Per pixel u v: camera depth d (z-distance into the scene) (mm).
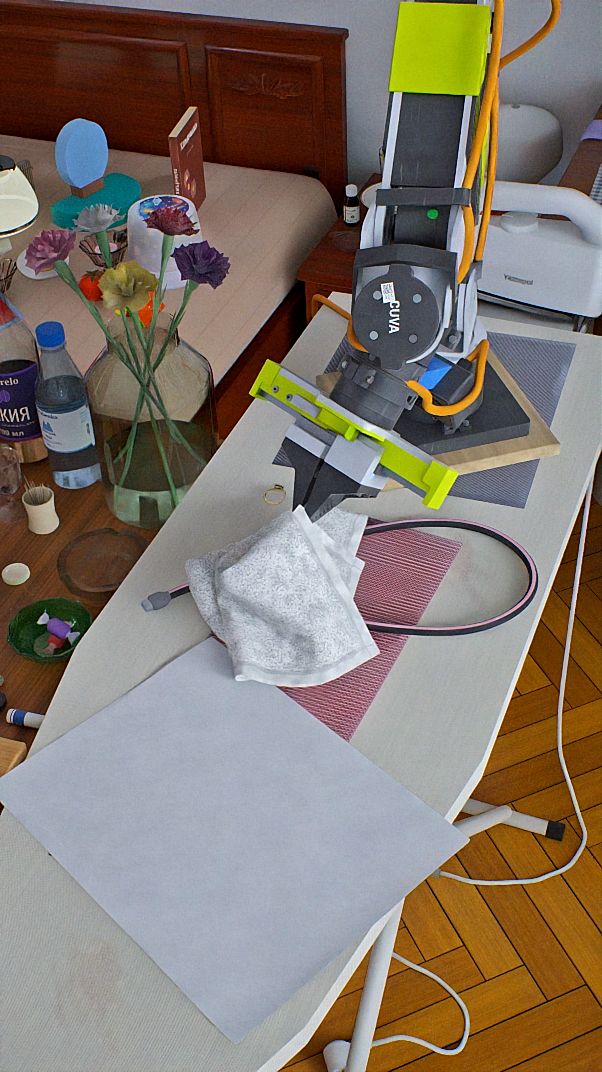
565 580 2313
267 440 1246
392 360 916
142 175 2472
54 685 1356
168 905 858
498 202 1390
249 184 2421
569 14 2165
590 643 2193
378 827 899
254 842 893
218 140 2513
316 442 1005
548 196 1368
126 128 2583
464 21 984
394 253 925
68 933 846
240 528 1149
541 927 1787
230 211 2344
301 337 1383
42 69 2569
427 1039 1670
